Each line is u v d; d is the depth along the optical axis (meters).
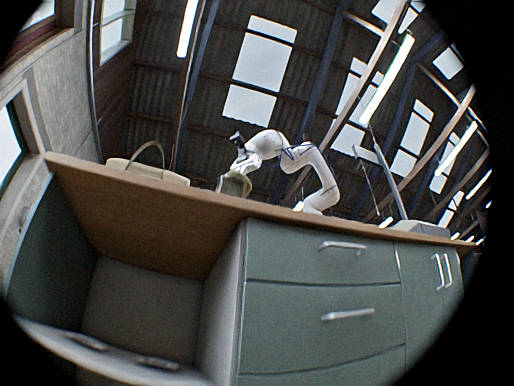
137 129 5.314
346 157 5.807
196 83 4.654
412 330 0.409
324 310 0.427
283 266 0.477
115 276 0.871
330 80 4.880
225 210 0.529
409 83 4.430
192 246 0.690
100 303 0.771
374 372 0.327
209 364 0.487
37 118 1.895
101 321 0.722
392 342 0.384
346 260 0.523
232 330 0.388
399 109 4.876
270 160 5.772
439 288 0.506
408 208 6.552
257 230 0.518
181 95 3.392
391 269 0.535
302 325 0.398
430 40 3.342
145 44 4.366
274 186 6.112
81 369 0.537
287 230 0.538
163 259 0.807
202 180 5.826
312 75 4.820
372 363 0.344
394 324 0.420
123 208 0.567
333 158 5.785
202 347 0.647
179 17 4.022
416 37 3.654
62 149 2.683
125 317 0.773
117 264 0.908
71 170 0.469
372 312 0.401
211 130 5.293
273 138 0.786
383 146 5.477
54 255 0.502
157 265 0.871
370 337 0.393
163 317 0.826
